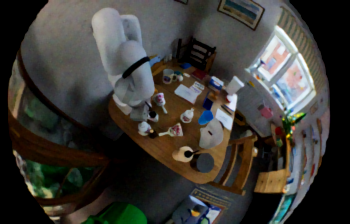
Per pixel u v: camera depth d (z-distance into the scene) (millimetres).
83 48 242
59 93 230
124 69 189
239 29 655
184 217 479
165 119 535
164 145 457
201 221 446
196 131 525
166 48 847
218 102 681
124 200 663
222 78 1367
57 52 128
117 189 726
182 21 693
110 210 391
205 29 943
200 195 818
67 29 105
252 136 405
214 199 776
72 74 263
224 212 615
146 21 424
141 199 720
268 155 1186
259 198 529
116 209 442
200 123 534
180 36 886
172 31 711
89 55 296
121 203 596
